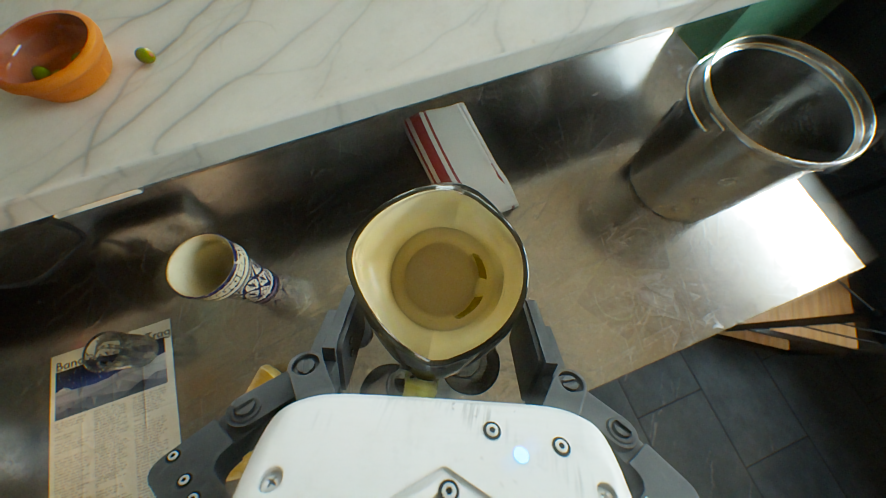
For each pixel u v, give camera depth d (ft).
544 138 1.830
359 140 1.822
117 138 1.047
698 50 3.605
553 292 1.551
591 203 1.702
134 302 1.530
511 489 0.248
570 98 1.921
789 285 1.565
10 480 1.296
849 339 3.454
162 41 1.183
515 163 1.778
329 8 1.238
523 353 0.478
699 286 1.563
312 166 1.768
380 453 0.260
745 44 1.286
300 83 1.120
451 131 1.803
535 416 0.302
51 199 1.032
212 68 1.142
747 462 3.870
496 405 0.307
